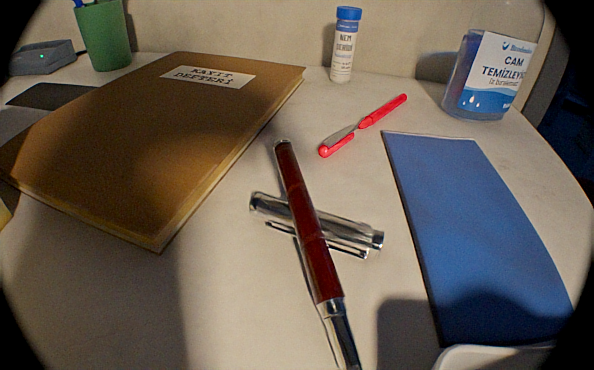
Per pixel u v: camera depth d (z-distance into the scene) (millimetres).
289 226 163
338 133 240
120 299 130
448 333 122
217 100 267
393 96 340
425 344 121
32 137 208
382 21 371
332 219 158
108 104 256
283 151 171
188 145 205
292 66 354
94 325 118
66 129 218
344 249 161
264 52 435
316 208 186
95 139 207
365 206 189
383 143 253
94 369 103
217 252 155
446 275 147
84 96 271
